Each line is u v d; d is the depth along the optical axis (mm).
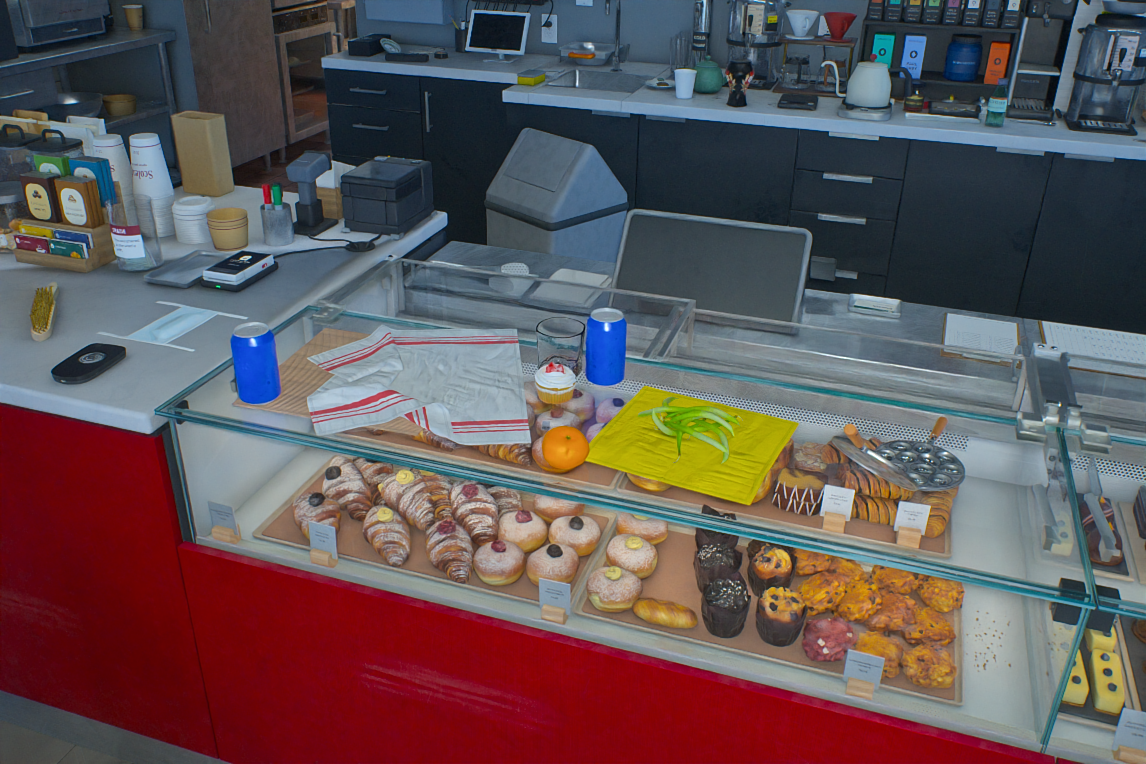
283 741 1831
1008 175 3198
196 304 1966
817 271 2204
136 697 1924
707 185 3531
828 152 3349
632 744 1543
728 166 3478
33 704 2062
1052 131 3174
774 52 3731
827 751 1422
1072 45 3348
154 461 1620
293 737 1816
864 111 3279
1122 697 1380
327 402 1572
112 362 1714
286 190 5590
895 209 3358
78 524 1754
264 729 1834
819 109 3406
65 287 2032
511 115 3659
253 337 1519
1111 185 3114
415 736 1703
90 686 1959
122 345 1795
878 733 1379
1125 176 3090
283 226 2255
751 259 2102
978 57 3341
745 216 3535
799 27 3562
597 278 2286
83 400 1612
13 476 1755
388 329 1804
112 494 1689
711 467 1438
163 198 2285
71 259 2100
